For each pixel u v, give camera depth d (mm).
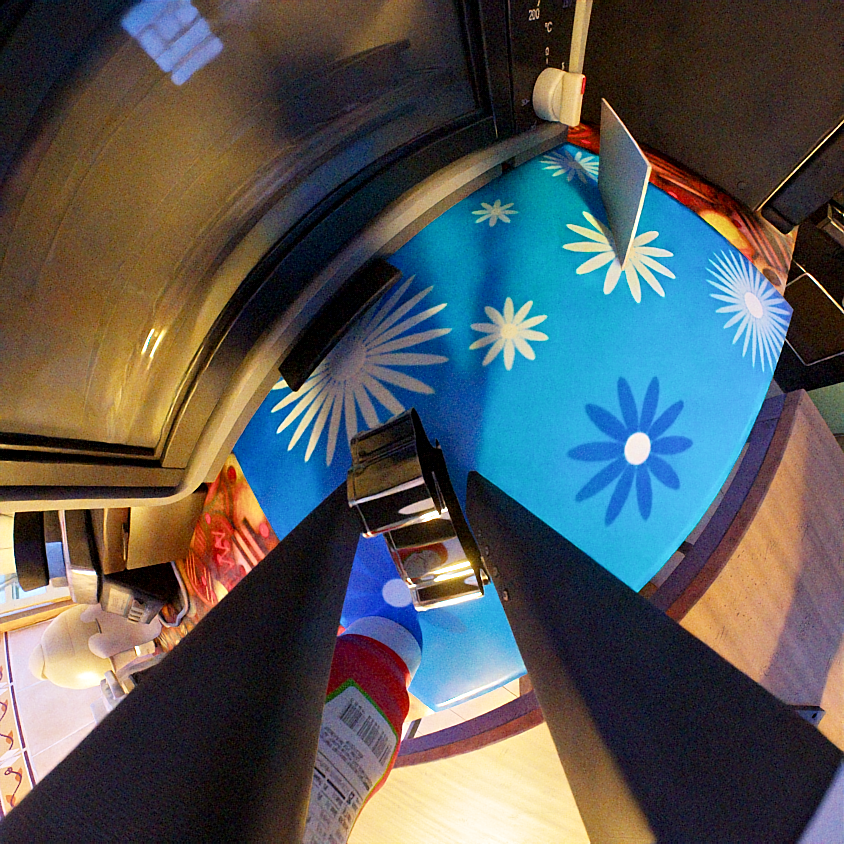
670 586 105
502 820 67
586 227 114
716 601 71
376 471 80
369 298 114
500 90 56
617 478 100
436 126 70
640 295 103
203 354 87
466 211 136
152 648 201
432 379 128
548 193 123
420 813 84
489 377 121
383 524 75
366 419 135
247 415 131
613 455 102
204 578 166
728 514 94
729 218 79
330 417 141
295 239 82
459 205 138
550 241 120
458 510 109
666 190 97
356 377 140
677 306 96
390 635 105
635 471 98
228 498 160
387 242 114
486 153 91
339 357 144
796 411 63
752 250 73
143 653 182
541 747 83
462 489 119
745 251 76
